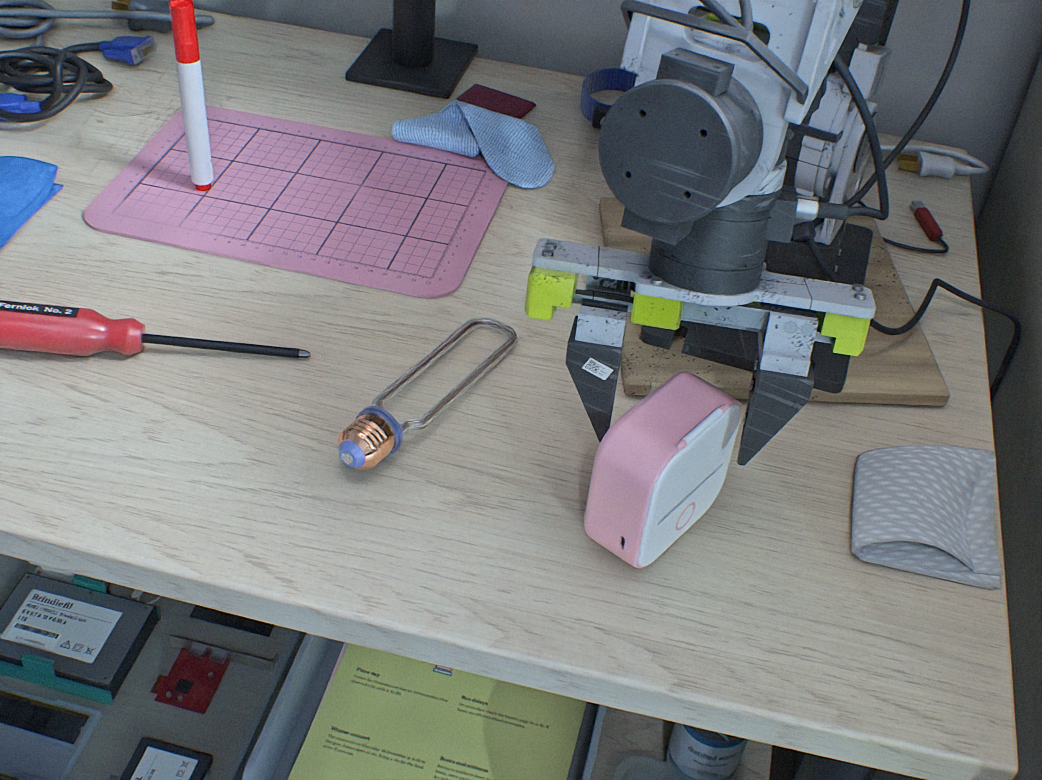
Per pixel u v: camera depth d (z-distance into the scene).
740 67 0.486
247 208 0.840
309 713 1.006
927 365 0.755
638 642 0.593
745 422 0.599
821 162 0.677
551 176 0.905
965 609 0.625
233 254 0.799
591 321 0.574
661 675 0.580
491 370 0.737
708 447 0.604
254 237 0.815
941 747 0.560
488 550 0.630
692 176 0.465
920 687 0.585
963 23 0.714
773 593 0.623
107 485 0.641
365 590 0.603
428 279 0.795
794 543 0.651
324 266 0.797
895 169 0.960
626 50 0.500
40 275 0.770
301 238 0.818
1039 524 0.701
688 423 0.590
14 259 0.781
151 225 0.816
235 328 0.747
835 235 0.737
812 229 0.721
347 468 0.665
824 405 0.738
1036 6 0.927
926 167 0.945
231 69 0.994
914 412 0.740
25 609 1.181
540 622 0.598
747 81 0.487
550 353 0.753
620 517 0.598
